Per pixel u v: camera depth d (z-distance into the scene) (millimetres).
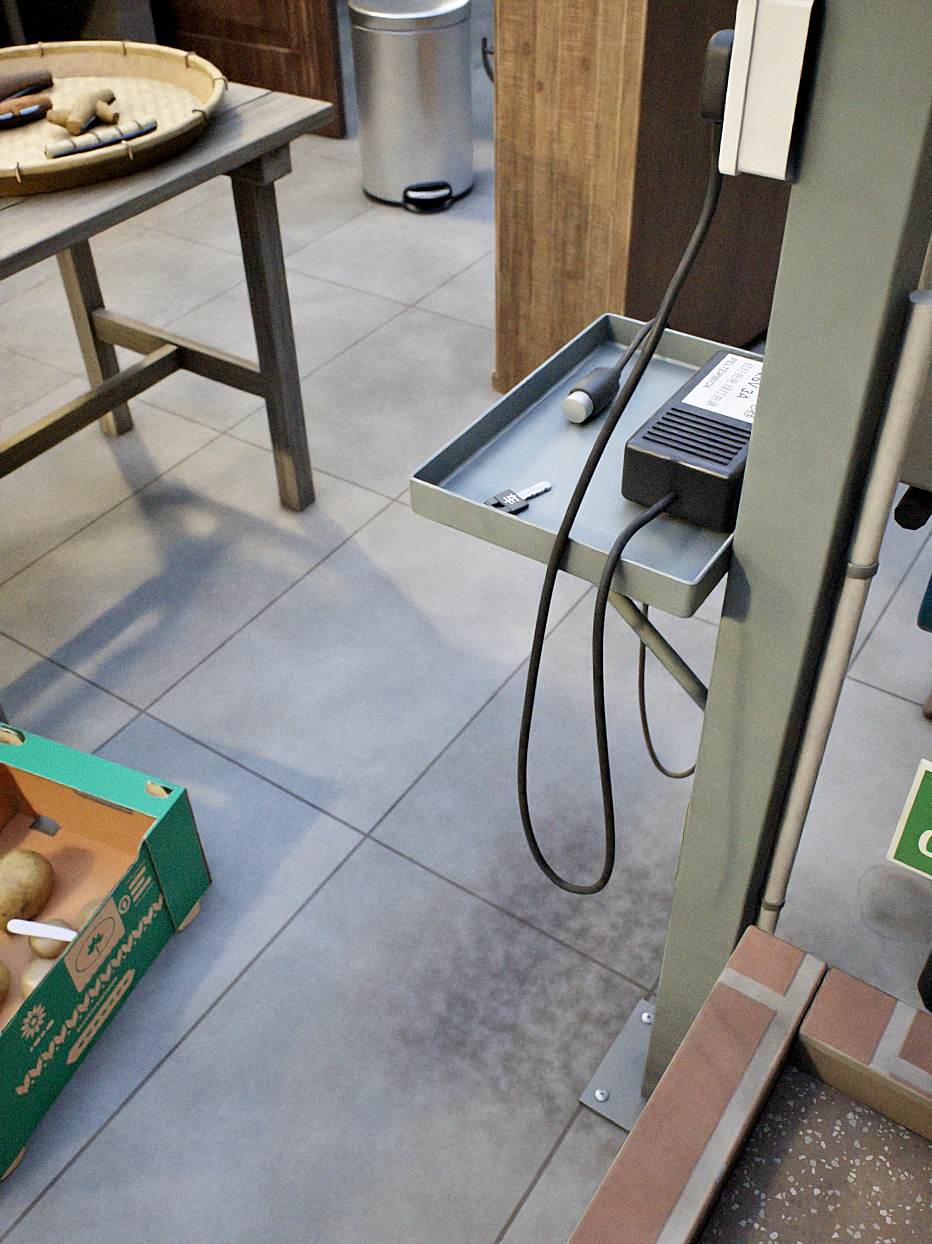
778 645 752
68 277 1985
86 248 1966
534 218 1981
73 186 1421
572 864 1434
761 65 540
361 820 1494
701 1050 762
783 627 741
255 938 1367
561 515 795
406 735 1602
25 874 1363
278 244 1702
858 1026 773
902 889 1394
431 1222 1124
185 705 1656
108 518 1995
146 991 1319
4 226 1346
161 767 1570
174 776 1557
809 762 826
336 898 1406
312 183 3090
